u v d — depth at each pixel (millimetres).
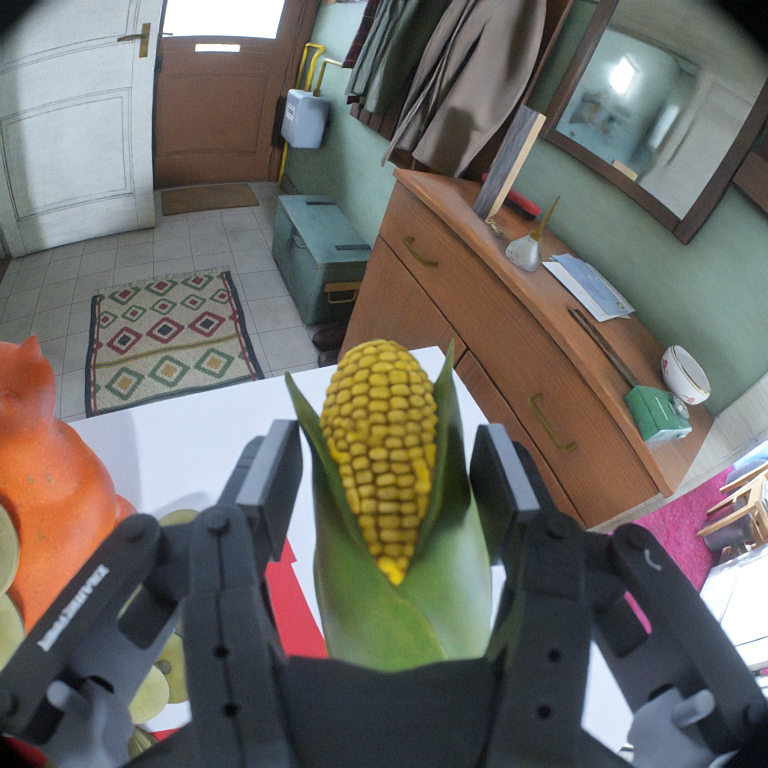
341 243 1320
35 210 1113
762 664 422
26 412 100
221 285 1468
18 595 96
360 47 930
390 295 806
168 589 62
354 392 103
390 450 95
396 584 84
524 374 528
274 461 85
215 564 56
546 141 663
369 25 858
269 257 1685
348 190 1499
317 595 111
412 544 87
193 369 1182
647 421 362
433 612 83
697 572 1222
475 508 105
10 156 821
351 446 98
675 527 1366
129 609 60
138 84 968
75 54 671
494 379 586
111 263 1375
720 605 910
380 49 799
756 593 751
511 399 561
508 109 642
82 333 1116
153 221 1575
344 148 1444
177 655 173
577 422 457
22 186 971
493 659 51
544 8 416
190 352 1220
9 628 81
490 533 85
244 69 1492
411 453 95
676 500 1485
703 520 1458
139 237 1536
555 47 524
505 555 76
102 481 160
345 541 91
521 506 72
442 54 617
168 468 257
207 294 1415
